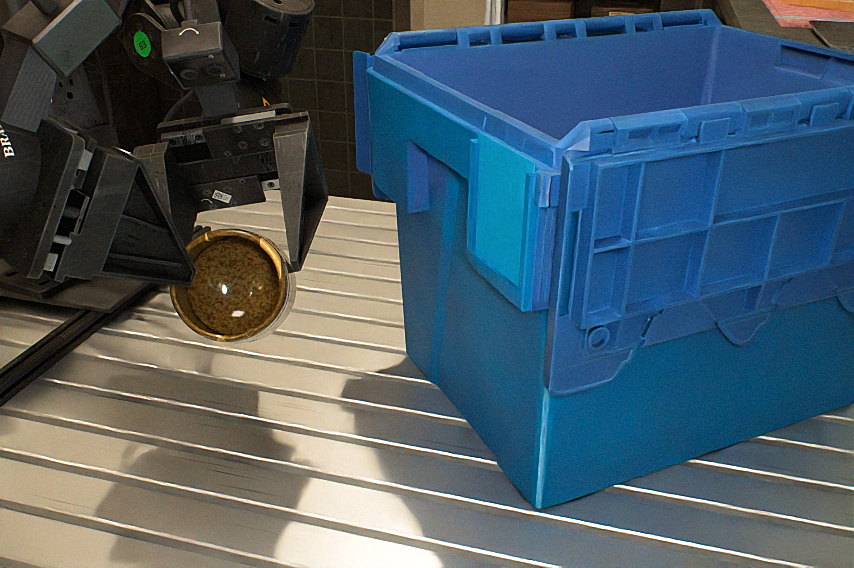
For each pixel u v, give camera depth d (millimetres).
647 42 763
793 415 678
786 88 730
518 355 556
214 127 581
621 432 588
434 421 699
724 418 636
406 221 697
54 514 593
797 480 626
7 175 382
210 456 658
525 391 559
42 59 390
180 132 592
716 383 610
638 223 474
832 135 512
